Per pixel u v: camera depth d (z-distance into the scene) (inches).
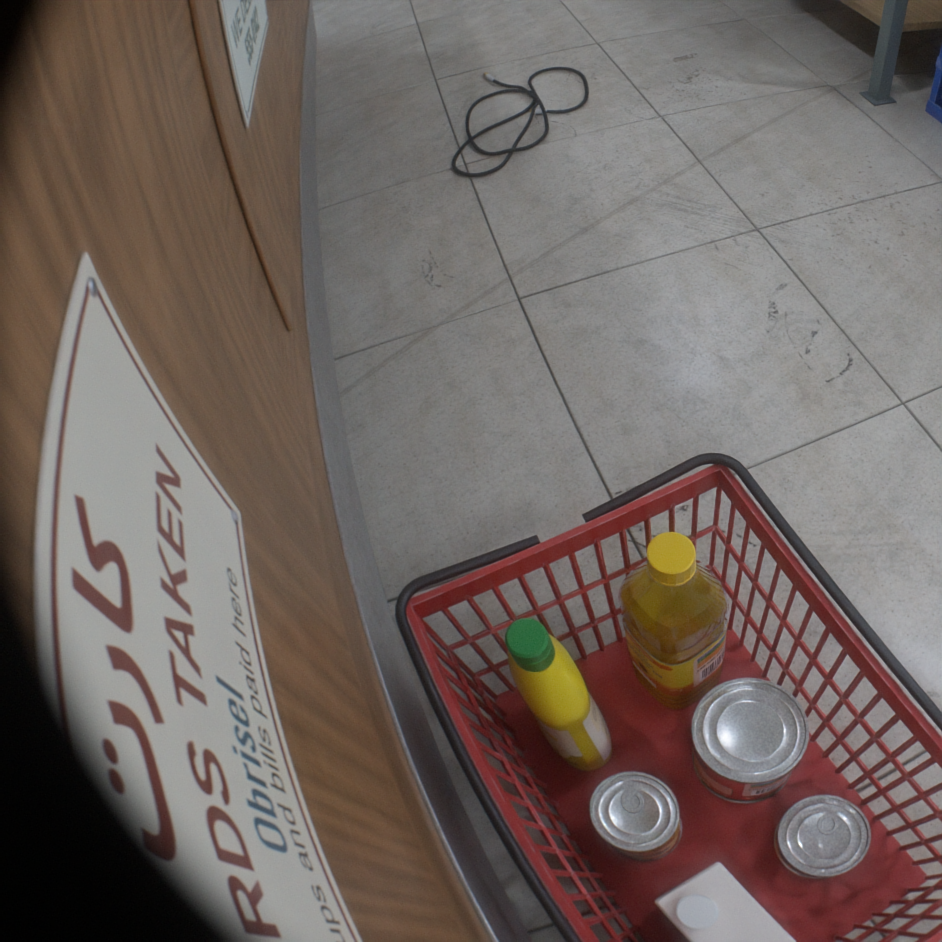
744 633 29.36
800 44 71.30
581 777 24.96
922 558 34.23
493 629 24.01
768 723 23.58
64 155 6.50
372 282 42.44
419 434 35.40
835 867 22.30
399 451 34.49
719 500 27.46
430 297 42.17
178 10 13.45
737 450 37.45
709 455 26.11
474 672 27.45
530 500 33.86
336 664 14.57
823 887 22.83
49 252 5.89
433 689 18.66
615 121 57.68
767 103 61.87
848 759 25.21
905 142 59.94
